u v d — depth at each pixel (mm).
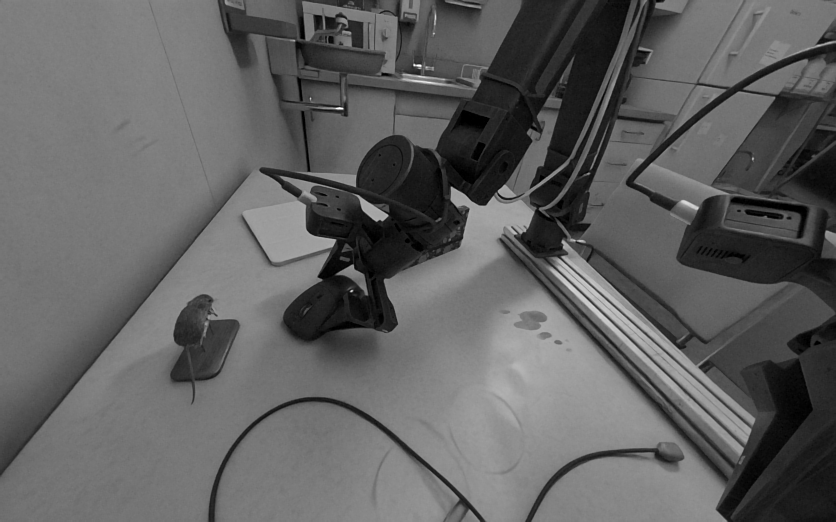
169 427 249
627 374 351
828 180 145
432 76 1960
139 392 269
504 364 342
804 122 2748
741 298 681
